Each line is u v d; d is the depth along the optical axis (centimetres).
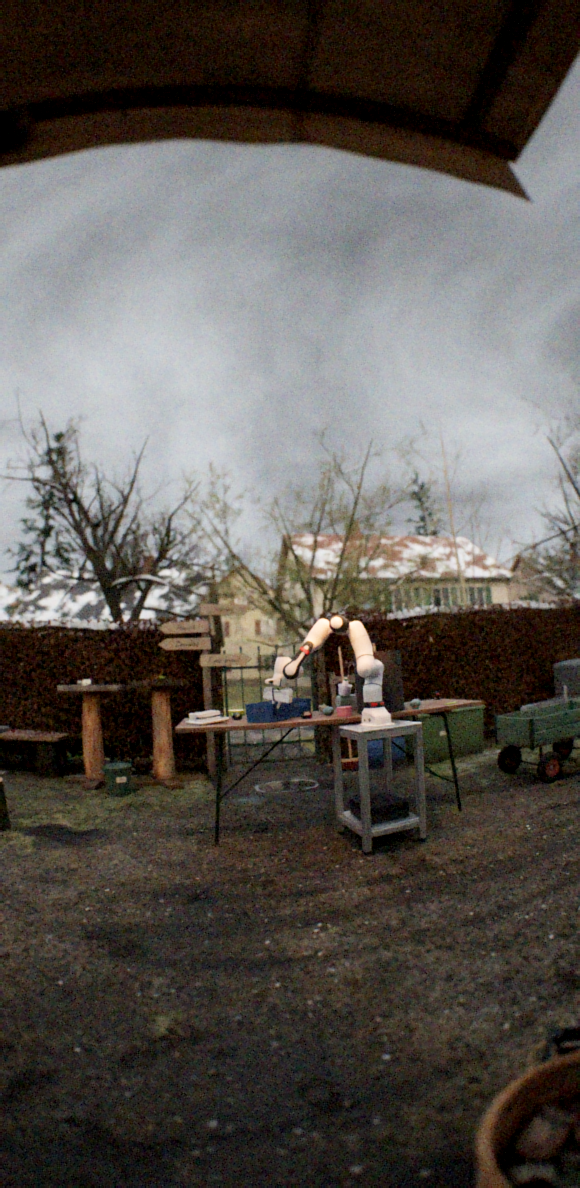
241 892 179.3
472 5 32.2
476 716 452.1
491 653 550.1
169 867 207.1
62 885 170.8
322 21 39.3
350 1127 47.3
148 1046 73.8
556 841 187.7
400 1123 46.6
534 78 45.8
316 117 61.1
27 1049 61.5
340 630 266.2
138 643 488.4
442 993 93.6
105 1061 64.8
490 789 307.7
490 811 258.1
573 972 85.8
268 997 100.6
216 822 245.3
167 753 411.9
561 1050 50.5
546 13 29.4
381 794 257.8
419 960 113.9
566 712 309.7
